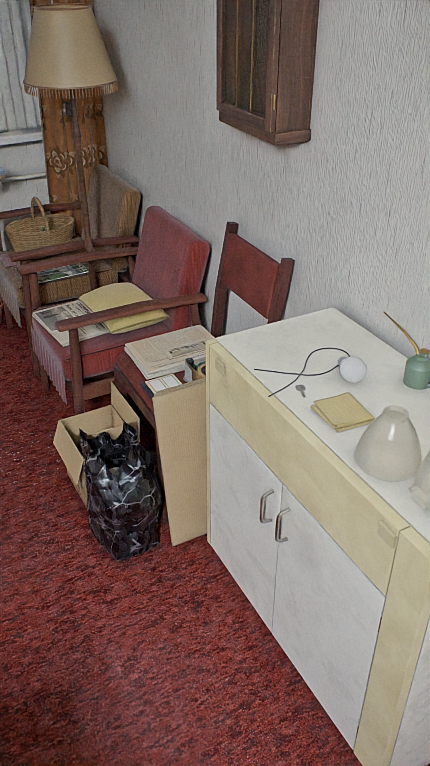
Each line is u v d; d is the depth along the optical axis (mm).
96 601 2046
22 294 2885
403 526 1205
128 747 1681
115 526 2099
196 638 1939
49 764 1647
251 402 1598
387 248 1666
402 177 1557
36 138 3211
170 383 2177
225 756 1663
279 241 2103
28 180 3419
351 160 1700
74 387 2414
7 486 2468
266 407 1535
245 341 1743
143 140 2856
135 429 2239
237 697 1790
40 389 2987
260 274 2122
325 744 1687
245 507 1798
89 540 2250
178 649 1909
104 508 2036
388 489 1283
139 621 1987
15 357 3210
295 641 1735
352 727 1569
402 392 1550
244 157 2159
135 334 2531
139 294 2599
